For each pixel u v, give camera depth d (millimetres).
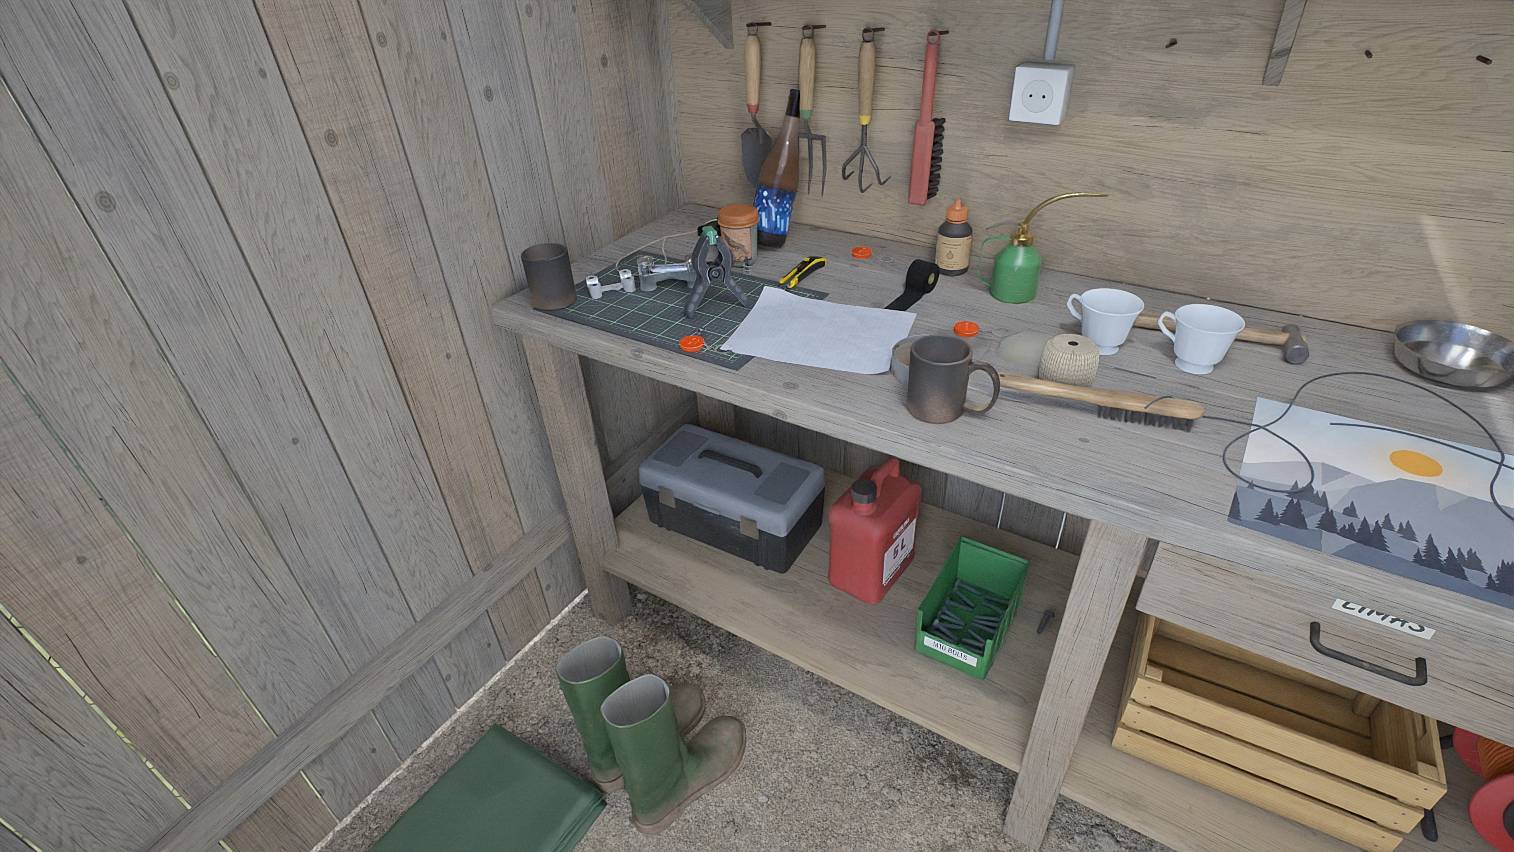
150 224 967
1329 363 1127
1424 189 1081
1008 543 1768
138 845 1180
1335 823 1185
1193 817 1246
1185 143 1208
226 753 1260
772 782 1557
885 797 1521
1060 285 1374
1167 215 1276
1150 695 1232
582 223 1601
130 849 1171
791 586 1691
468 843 1453
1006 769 1557
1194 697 1192
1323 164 1128
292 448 1208
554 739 1657
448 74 1251
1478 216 1065
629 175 1680
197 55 958
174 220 987
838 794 1530
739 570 1737
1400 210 1108
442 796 1525
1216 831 1227
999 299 1332
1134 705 1261
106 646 1062
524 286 1516
